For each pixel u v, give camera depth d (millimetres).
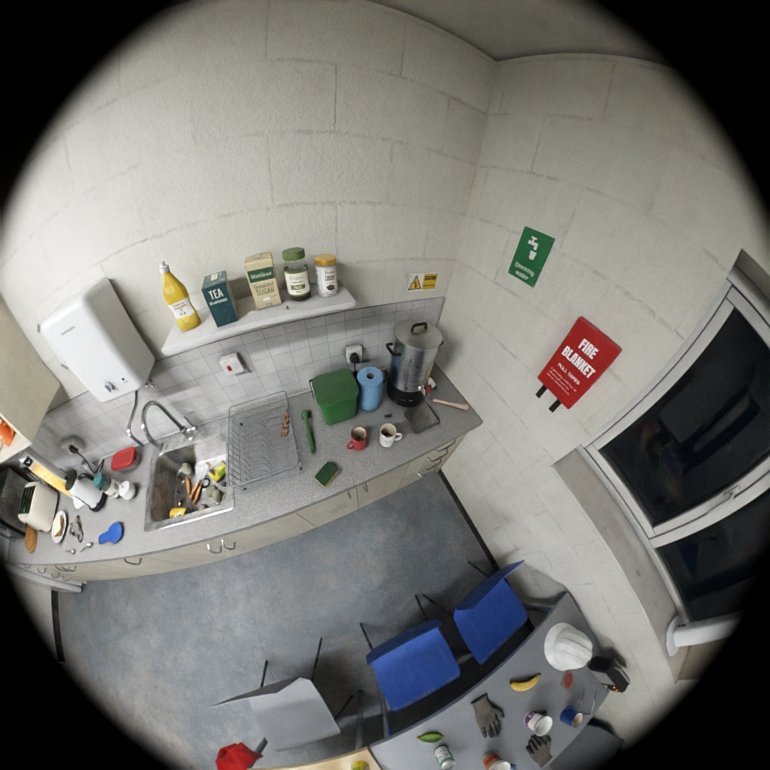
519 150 514
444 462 1675
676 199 175
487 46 277
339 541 1424
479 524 1414
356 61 310
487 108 509
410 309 1135
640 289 364
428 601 1184
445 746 264
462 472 1488
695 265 196
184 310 511
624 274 395
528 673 456
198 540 621
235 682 625
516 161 547
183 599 896
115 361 417
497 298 872
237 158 402
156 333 592
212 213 472
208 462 971
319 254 740
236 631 876
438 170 672
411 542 1461
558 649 475
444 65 360
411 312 1154
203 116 267
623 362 465
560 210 499
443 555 1404
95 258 305
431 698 721
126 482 614
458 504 1643
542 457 837
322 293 723
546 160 454
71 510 425
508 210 671
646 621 276
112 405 605
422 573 1315
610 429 667
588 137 299
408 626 1068
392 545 1439
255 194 501
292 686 544
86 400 499
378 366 1345
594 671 337
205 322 585
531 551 959
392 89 406
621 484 625
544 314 692
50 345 285
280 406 1084
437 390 1297
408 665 677
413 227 820
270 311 642
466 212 856
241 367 853
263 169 461
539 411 814
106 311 361
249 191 486
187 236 471
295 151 464
